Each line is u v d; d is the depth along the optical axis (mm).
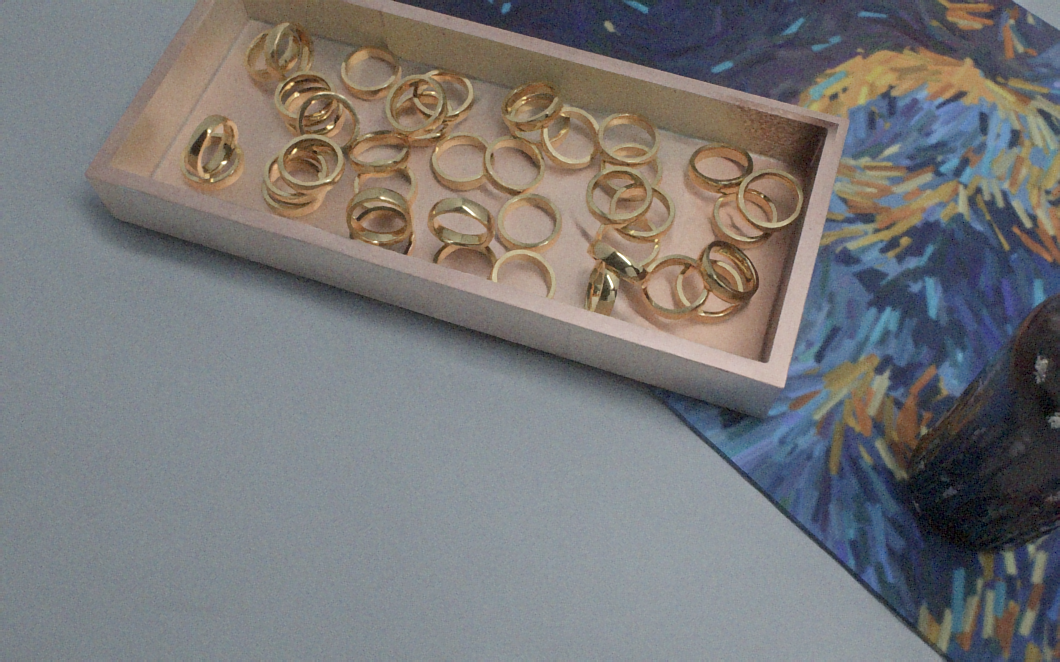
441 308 304
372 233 315
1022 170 340
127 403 303
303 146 324
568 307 285
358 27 349
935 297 317
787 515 288
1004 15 371
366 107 346
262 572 281
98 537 285
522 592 278
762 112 317
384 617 275
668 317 301
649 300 302
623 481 293
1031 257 324
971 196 335
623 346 285
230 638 272
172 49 330
